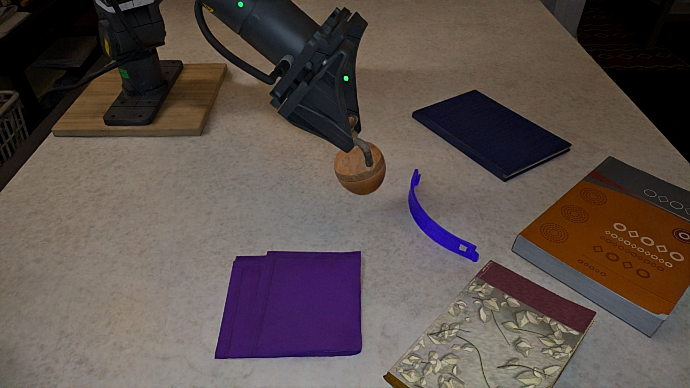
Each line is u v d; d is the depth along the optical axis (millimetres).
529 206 580
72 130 693
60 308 470
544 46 936
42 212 577
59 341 442
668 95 2336
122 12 614
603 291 456
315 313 459
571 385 406
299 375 415
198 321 458
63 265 512
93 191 606
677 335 443
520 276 471
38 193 604
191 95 766
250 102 776
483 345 412
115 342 441
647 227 513
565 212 531
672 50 2708
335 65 441
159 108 733
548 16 1058
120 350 434
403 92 798
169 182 619
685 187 606
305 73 478
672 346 434
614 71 2536
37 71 2235
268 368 420
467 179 621
